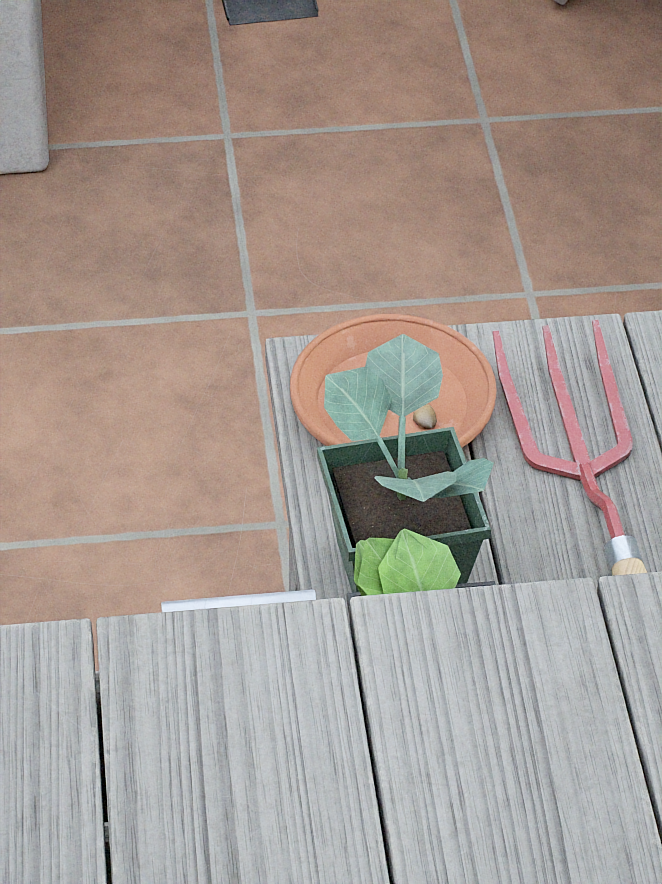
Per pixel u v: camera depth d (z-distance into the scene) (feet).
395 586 3.930
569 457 4.634
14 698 3.208
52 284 7.963
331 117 8.633
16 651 3.266
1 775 3.117
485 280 8.014
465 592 3.355
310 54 8.902
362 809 3.088
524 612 3.331
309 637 3.292
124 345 7.757
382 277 8.016
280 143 8.520
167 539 7.156
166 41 8.946
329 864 3.027
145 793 3.100
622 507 4.542
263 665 3.256
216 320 7.850
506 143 8.542
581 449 4.615
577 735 3.179
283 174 8.396
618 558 4.322
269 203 8.282
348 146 8.515
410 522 4.212
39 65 8.048
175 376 7.658
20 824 3.062
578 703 3.218
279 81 8.781
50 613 6.942
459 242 8.151
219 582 7.038
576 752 3.159
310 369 4.722
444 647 3.284
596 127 8.617
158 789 3.105
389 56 8.902
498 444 4.656
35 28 7.925
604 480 4.592
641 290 7.991
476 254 8.108
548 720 3.196
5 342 7.758
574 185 8.380
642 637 3.302
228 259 8.068
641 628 3.314
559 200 8.320
